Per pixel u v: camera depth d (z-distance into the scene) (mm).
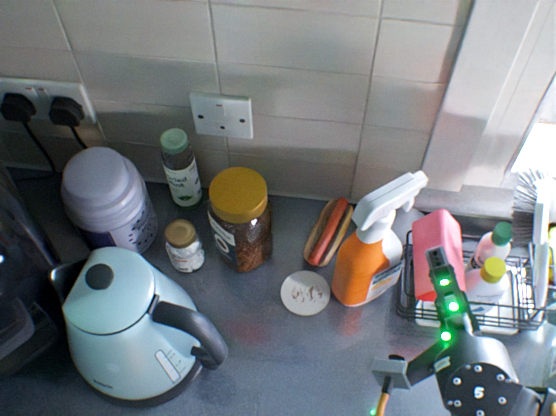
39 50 816
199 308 936
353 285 863
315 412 852
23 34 792
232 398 862
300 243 996
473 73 736
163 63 811
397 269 888
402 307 878
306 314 924
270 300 943
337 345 904
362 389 869
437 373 593
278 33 739
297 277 957
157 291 741
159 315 723
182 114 899
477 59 715
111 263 734
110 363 749
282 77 806
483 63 719
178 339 796
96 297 709
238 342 907
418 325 920
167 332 769
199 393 866
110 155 880
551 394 472
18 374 878
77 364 808
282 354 897
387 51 741
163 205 1035
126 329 707
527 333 911
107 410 852
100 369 766
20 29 784
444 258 650
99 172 864
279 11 709
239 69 803
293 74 798
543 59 721
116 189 857
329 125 878
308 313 925
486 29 674
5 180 728
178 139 890
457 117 808
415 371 610
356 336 912
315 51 757
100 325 698
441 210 844
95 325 698
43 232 784
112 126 947
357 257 812
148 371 779
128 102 893
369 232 781
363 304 939
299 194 1042
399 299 884
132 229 922
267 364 889
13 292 699
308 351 900
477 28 675
